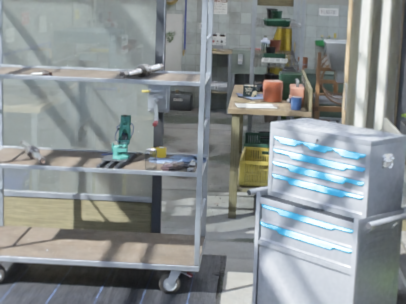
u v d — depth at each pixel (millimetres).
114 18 12272
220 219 6606
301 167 4131
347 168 3923
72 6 10171
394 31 5651
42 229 5495
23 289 4983
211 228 6356
